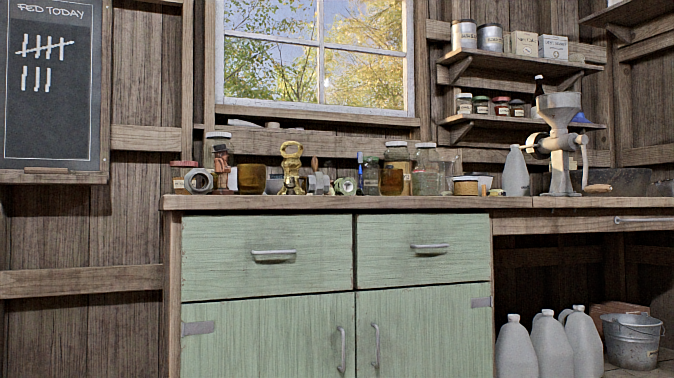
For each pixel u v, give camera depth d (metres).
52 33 1.657
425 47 2.213
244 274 1.277
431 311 1.475
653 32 2.406
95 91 1.696
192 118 1.826
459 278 1.517
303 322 1.328
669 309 2.425
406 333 1.440
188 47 1.832
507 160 2.208
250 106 1.907
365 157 1.945
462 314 1.515
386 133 2.219
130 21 1.847
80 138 1.672
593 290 2.628
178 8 1.914
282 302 1.310
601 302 2.388
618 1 2.371
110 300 1.775
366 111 2.139
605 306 2.308
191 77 1.831
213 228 1.254
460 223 1.529
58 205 1.730
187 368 1.214
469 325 1.522
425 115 2.195
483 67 2.274
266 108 1.930
